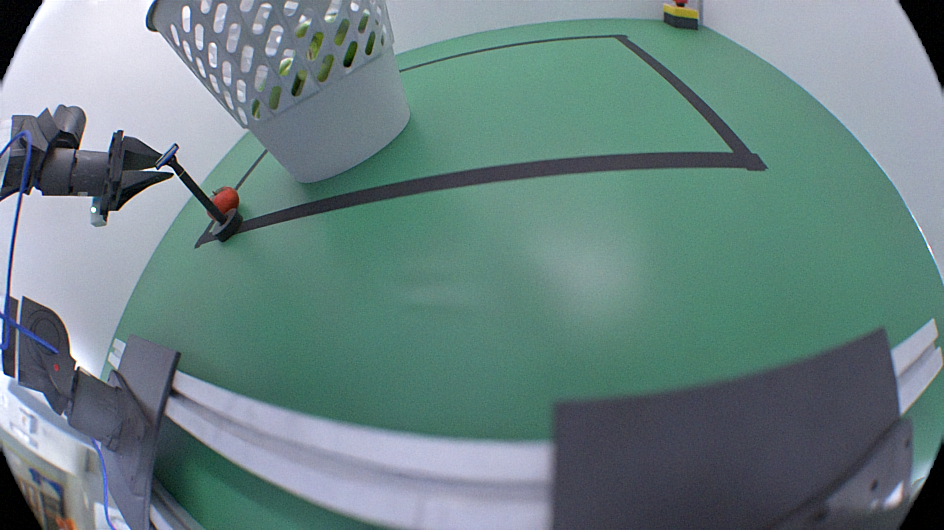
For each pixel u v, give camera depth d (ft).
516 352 0.533
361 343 0.624
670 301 0.503
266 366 0.648
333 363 0.610
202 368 0.702
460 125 1.081
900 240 0.269
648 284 0.537
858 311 0.302
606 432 0.290
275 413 0.420
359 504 0.312
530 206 0.736
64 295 0.715
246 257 0.969
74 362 0.302
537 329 0.548
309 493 0.328
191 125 1.797
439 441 0.350
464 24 2.098
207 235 1.240
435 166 0.947
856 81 0.388
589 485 0.260
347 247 0.824
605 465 0.268
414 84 1.560
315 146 0.974
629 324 0.504
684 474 0.231
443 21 2.082
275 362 0.649
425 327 0.611
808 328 0.358
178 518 0.349
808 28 0.547
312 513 0.413
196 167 1.920
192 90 1.718
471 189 0.831
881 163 0.401
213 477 0.476
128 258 1.305
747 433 0.226
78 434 3.113
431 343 0.586
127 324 1.094
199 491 0.450
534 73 1.263
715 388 0.273
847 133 0.572
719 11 1.291
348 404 0.545
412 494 0.315
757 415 0.232
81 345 0.809
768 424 0.218
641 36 1.451
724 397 0.263
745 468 0.202
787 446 0.189
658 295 0.518
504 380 0.508
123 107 1.068
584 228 0.656
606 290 0.556
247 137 2.278
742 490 0.188
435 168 0.940
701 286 0.498
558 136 0.891
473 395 0.505
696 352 0.434
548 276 0.609
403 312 0.646
